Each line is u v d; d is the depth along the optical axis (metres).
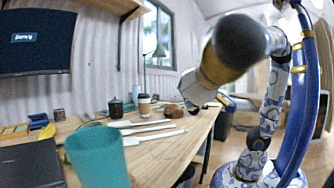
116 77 0.842
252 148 0.316
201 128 0.396
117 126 0.382
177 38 1.621
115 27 0.761
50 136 0.236
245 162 0.321
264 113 0.297
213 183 0.356
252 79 4.277
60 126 0.356
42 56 0.281
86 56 0.610
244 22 0.084
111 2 0.571
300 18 0.109
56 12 0.279
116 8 0.656
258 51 0.087
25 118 0.289
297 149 0.152
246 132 1.721
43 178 0.080
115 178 0.107
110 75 0.789
